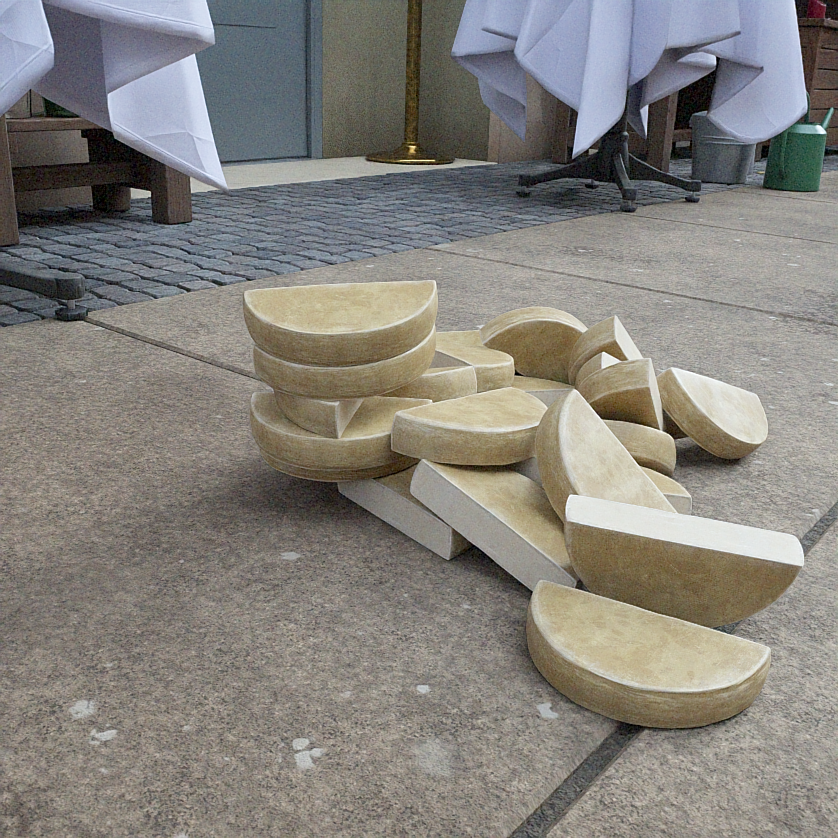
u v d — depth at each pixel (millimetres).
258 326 631
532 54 2131
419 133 3539
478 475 644
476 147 3391
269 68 3017
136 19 1069
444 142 3476
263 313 631
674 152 4052
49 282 1169
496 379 773
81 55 1227
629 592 565
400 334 626
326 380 626
